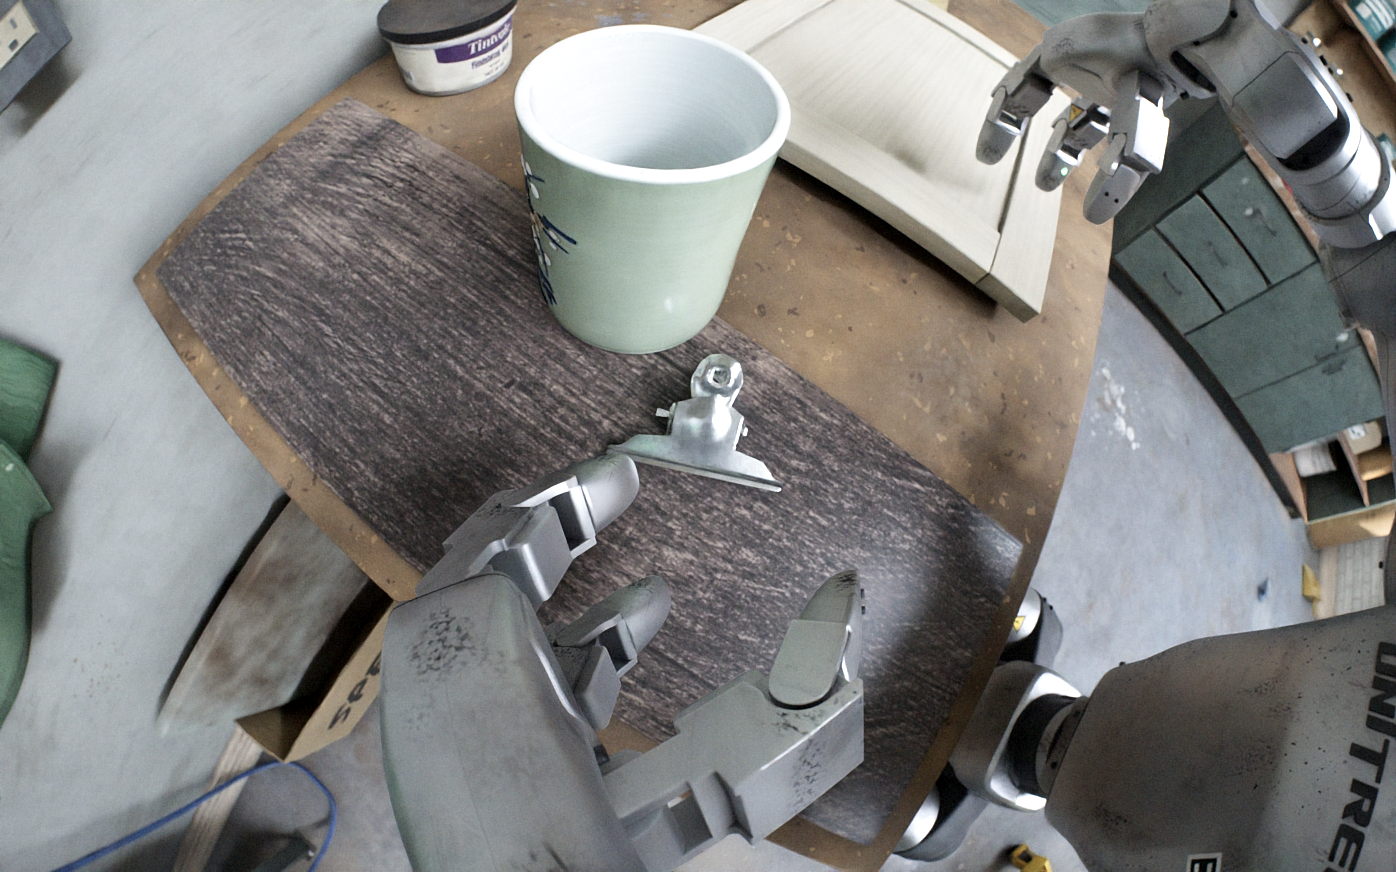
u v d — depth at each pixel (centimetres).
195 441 37.8
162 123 17.8
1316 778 9.6
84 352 20.4
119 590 31.6
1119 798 20.7
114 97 12.7
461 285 27.1
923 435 30.9
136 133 16.2
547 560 13.8
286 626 60.0
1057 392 34.8
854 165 31.5
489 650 8.5
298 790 75.0
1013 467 31.8
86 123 11.7
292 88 26.8
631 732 22.9
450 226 28.0
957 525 29.3
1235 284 127.7
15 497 13.1
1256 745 14.1
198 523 42.6
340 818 75.9
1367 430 115.1
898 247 35.1
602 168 15.0
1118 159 19.8
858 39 38.9
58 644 22.3
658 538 25.6
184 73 16.9
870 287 33.3
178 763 48.3
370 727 84.6
